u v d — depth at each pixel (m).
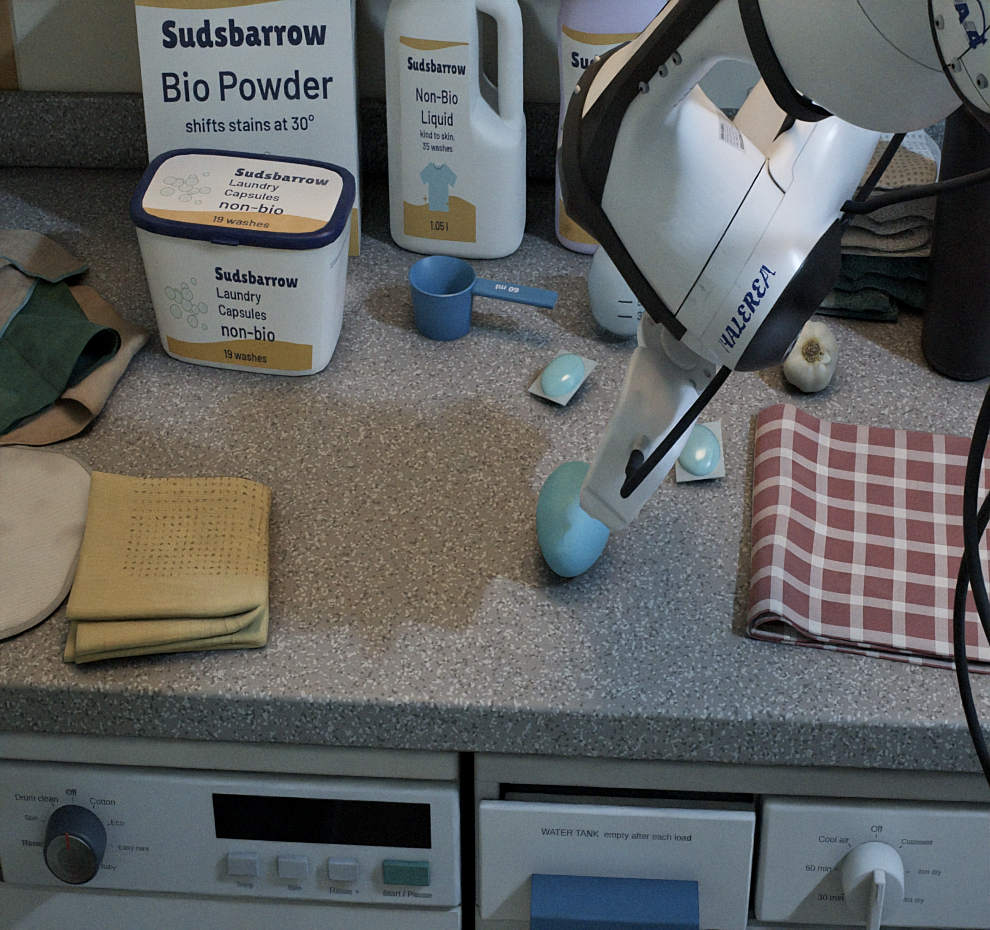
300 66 1.666
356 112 1.721
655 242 1.148
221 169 1.627
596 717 1.351
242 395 1.606
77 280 1.728
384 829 1.433
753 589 1.411
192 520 1.459
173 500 1.469
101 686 1.368
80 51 1.823
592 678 1.370
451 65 1.658
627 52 1.131
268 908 1.484
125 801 1.436
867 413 1.584
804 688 1.361
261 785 1.422
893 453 1.537
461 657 1.385
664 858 1.430
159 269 1.594
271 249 1.559
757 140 1.204
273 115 1.687
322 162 1.631
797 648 1.390
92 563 1.421
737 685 1.364
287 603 1.426
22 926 1.510
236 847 1.451
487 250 1.738
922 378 1.618
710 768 1.393
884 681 1.365
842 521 1.478
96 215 1.805
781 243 1.136
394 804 1.421
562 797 1.428
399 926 1.485
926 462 1.528
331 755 1.407
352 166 1.711
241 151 1.702
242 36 1.652
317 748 1.407
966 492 0.834
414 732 1.367
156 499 1.469
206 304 1.599
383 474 1.532
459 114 1.679
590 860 1.435
